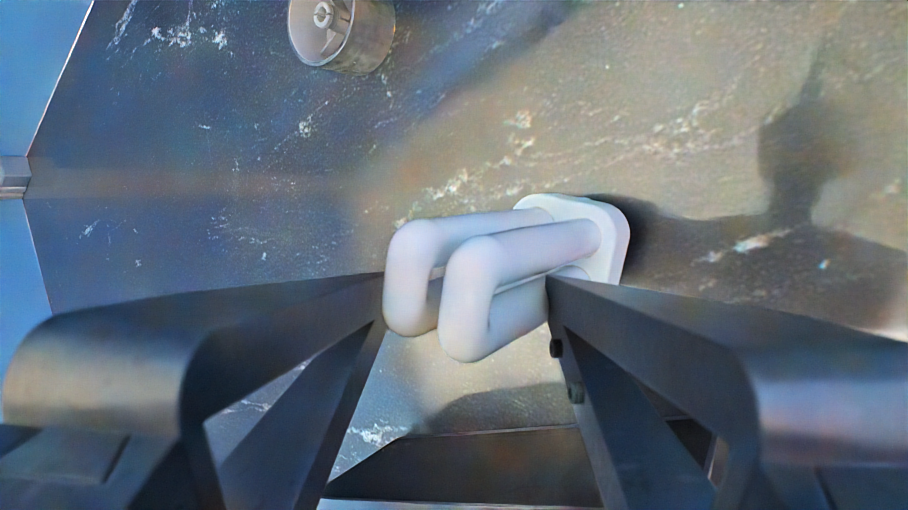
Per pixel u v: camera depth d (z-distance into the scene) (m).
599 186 0.173
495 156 0.196
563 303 0.102
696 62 0.150
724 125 0.148
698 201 0.155
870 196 0.130
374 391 0.253
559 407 0.192
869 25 0.125
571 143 0.177
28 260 0.567
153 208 0.377
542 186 0.186
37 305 0.557
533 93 0.183
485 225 0.113
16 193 0.574
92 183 0.445
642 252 0.167
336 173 0.251
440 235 0.098
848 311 0.135
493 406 0.210
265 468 0.076
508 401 0.206
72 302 0.516
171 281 0.373
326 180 0.256
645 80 0.160
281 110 0.271
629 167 0.166
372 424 0.257
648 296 0.078
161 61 0.344
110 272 0.443
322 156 0.256
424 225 0.097
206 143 0.321
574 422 0.189
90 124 0.433
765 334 0.050
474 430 0.218
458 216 0.109
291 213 0.276
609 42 0.165
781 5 0.136
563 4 0.173
